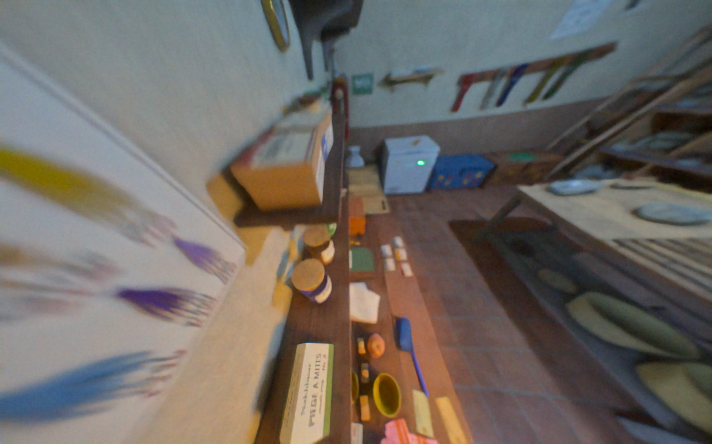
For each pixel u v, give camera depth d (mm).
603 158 2452
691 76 1964
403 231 2199
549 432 1060
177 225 181
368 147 2716
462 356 1273
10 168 107
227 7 307
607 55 2068
